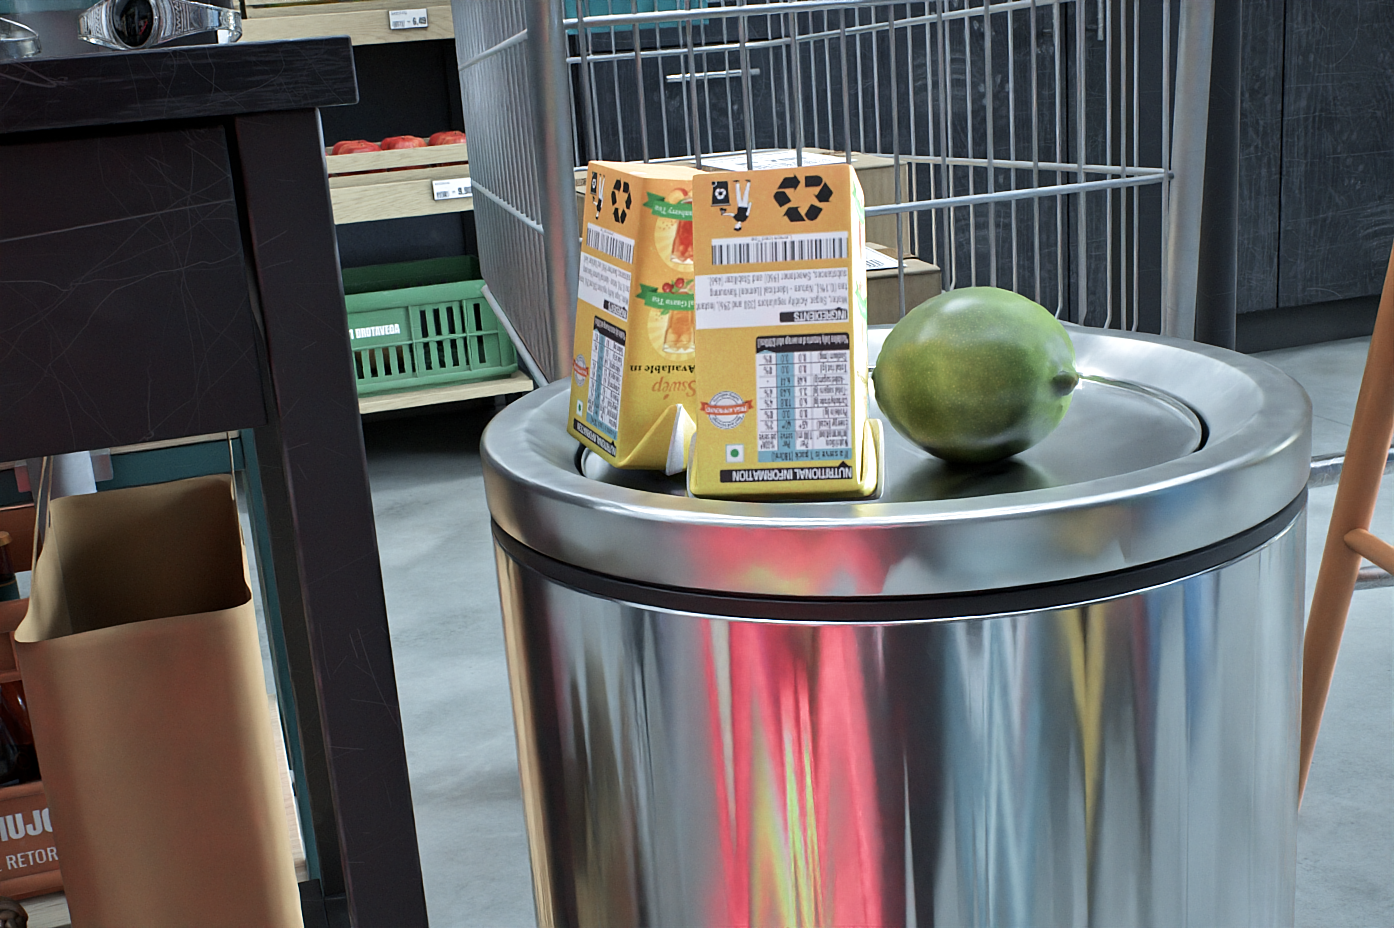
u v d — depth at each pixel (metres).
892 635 0.465
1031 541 0.458
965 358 0.534
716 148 2.819
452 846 1.546
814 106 1.534
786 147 2.858
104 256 0.519
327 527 0.565
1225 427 0.554
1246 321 3.329
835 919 0.494
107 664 0.735
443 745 1.771
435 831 1.578
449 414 3.353
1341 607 1.379
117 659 0.736
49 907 1.270
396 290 2.724
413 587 2.296
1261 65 3.117
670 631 0.489
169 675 0.745
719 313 0.504
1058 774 0.480
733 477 0.500
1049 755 0.478
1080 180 1.035
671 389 0.566
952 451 0.551
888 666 0.468
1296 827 0.577
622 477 0.584
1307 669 1.408
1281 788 0.545
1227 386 0.595
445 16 2.870
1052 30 2.920
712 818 0.501
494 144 1.271
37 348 0.519
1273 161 3.177
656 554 0.483
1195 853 0.509
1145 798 0.493
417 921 0.612
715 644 0.482
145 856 0.762
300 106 0.517
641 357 0.557
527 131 1.038
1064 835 0.486
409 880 0.607
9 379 0.519
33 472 1.107
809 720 0.477
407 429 3.250
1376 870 1.383
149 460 1.181
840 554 0.460
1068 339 0.554
